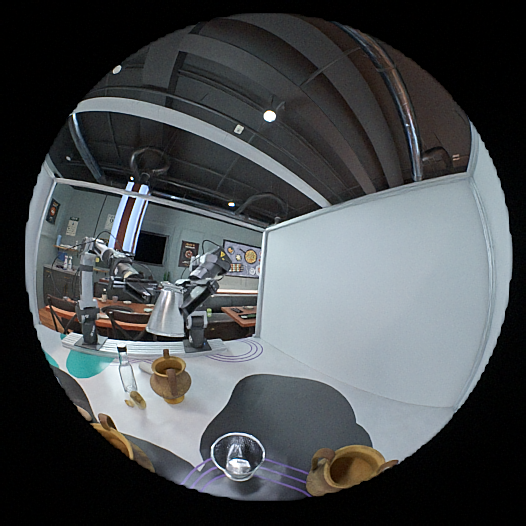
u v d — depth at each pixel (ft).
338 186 8.371
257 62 1.694
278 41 1.192
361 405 0.812
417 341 0.790
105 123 2.355
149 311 3.899
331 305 1.675
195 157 6.528
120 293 5.268
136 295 0.822
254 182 9.073
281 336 2.265
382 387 0.883
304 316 1.979
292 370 1.615
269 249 2.951
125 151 4.712
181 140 5.162
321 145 5.437
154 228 8.452
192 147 5.757
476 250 0.438
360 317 1.344
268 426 0.707
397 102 1.445
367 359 1.138
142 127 3.231
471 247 0.488
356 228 1.555
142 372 0.966
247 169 7.764
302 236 2.274
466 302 0.477
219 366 1.556
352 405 0.847
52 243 2.684
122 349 0.707
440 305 0.698
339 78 1.959
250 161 7.069
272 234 2.949
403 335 0.923
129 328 2.564
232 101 3.514
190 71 1.946
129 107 0.389
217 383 1.210
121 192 1.364
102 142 3.134
